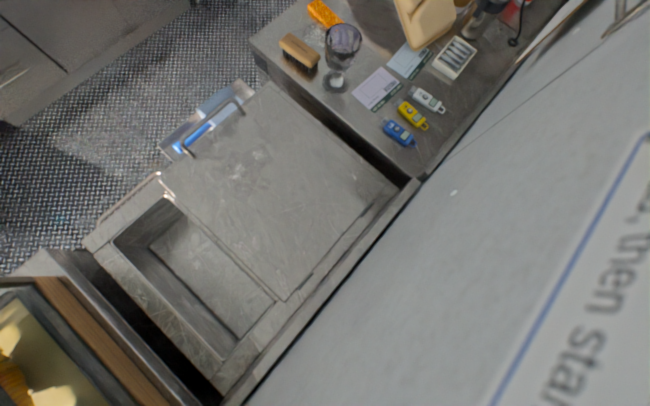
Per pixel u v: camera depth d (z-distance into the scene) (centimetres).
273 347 50.1
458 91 75.8
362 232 67.3
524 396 8.6
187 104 166.7
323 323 43.7
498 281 14.3
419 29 73.1
